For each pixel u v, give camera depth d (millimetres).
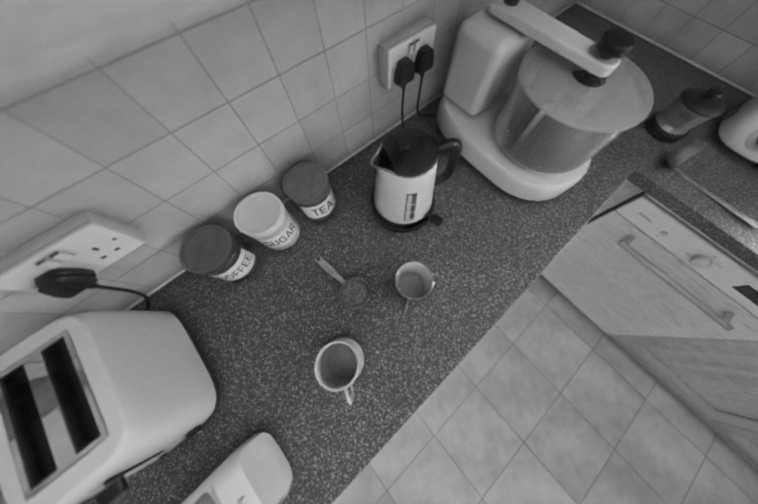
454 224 649
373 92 600
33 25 67
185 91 347
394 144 465
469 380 1314
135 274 511
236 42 347
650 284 933
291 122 503
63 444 321
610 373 1332
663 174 712
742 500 1147
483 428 1238
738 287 720
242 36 346
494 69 540
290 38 390
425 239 633
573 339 1392
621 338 1254
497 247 627
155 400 379
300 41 403
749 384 900
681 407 1278
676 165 683
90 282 395
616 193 833
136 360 395
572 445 1216
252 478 375
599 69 443
